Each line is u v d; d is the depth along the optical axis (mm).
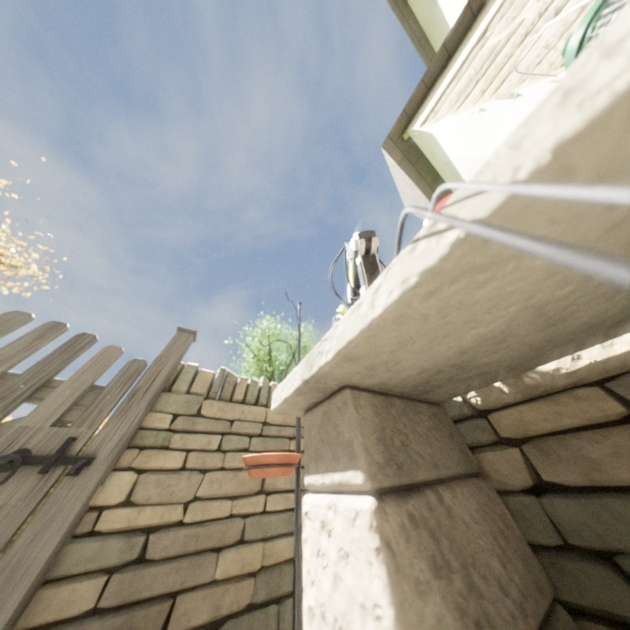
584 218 117
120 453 515
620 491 233
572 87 97
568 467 267
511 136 120
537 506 278
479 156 937
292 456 483
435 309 177
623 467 230
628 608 198
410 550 165
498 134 755
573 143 91
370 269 458
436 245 149
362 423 250
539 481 299
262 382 989
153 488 519
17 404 447
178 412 688
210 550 510
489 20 796
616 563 222
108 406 542
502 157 121
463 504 241
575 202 109
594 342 255
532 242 67
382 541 160
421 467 251
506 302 176
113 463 492
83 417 497
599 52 90
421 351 237
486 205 121
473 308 180
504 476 321
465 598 161
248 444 743
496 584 186
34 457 404
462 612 151
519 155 111
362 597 152
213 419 738
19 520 350
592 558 234
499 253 134
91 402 527
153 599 411
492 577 189
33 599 333
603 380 278
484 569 191
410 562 158
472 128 819
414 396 377
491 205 118
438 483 254
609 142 88
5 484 367
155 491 518
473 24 918
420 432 306
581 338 243
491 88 661
